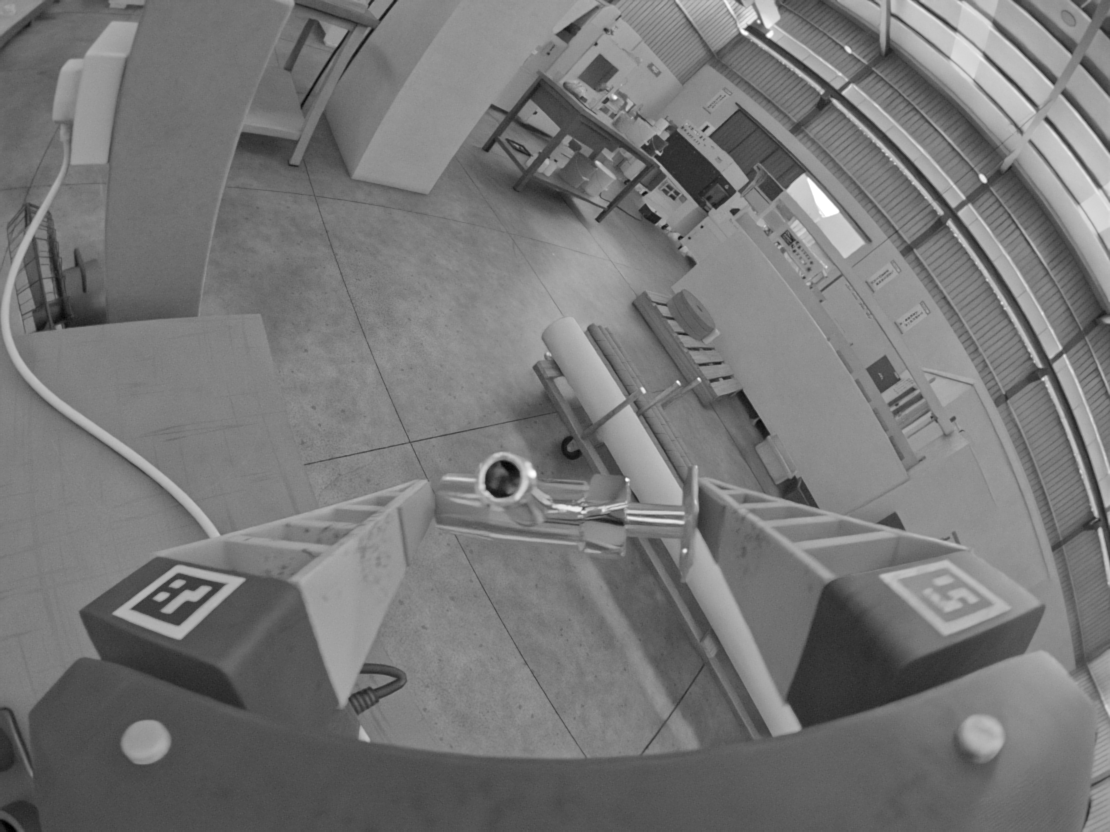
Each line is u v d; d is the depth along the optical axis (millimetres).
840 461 3335
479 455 1516
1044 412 8740
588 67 4396
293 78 2071
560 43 3903
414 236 1969
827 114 11681
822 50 10962
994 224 8917
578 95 2888
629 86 13524
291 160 1608
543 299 2446
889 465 3063
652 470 1584
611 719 1233
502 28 1501
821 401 3382
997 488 4647
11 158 562
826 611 59
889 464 3062
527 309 2268
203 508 229
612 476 135
